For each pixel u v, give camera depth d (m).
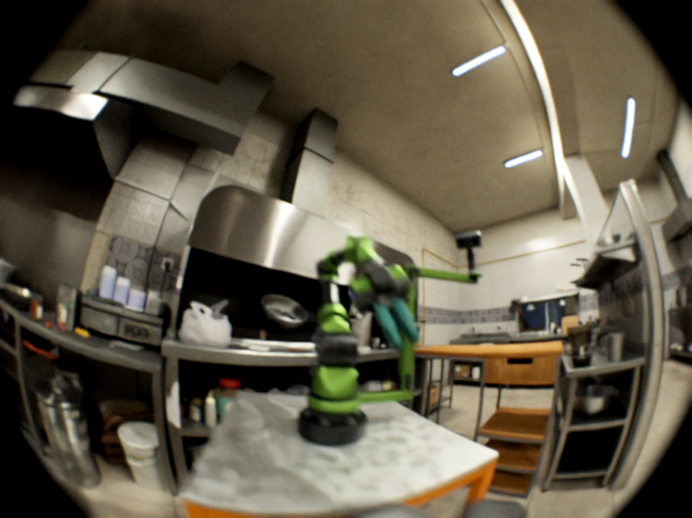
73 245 0.716
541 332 2.767
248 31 1.102
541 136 1.794
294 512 0.154
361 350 1.576
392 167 2.939
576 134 1.296
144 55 0.913
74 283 0.698
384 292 0.340
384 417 0.531
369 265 0.378
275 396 0.633
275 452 0.304
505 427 0.868
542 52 0.739
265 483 0.205
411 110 1.982
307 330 1.855
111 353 0.534
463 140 2.256
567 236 2.809
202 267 1.429
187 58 1.184
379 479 0.245
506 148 2.193
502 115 1.752
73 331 0.472
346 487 0.223
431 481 0.224
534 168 2.367
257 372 1.520
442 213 4.024
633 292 0.556
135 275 1.053
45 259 0.497
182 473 0.555
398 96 1.832
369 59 1.461
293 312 1.738
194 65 1.291
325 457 0.312
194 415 0.809
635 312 0.515
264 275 1.762
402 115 2.064
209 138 1.306
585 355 0.723
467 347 1.456
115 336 0.784
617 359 0.478
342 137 2.462
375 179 3.108
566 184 2.069
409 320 0.307
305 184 1.751
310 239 1.617
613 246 0.628
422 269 0.659
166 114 0.994
